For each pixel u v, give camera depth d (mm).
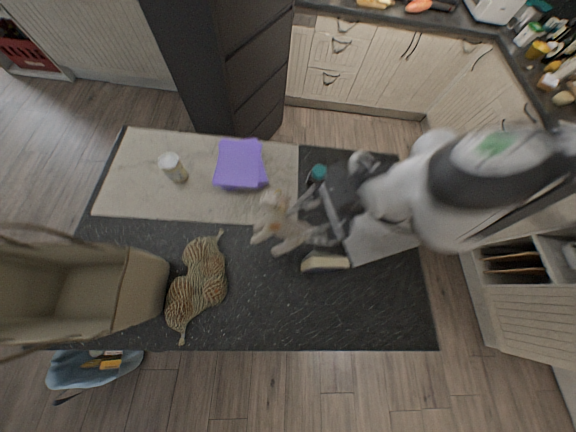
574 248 1215
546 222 222
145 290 499
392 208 323
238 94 1204
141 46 1683
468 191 193
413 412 1327
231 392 1256
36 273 528
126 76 2000
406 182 308
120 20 1521
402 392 1361
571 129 186
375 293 694
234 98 1190
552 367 1523
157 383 1230
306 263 605
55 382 1017
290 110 2220
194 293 629
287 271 687
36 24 1574
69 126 1822
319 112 2261
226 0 815
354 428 1261
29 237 1447
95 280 607
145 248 661
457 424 1331
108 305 587
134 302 453
